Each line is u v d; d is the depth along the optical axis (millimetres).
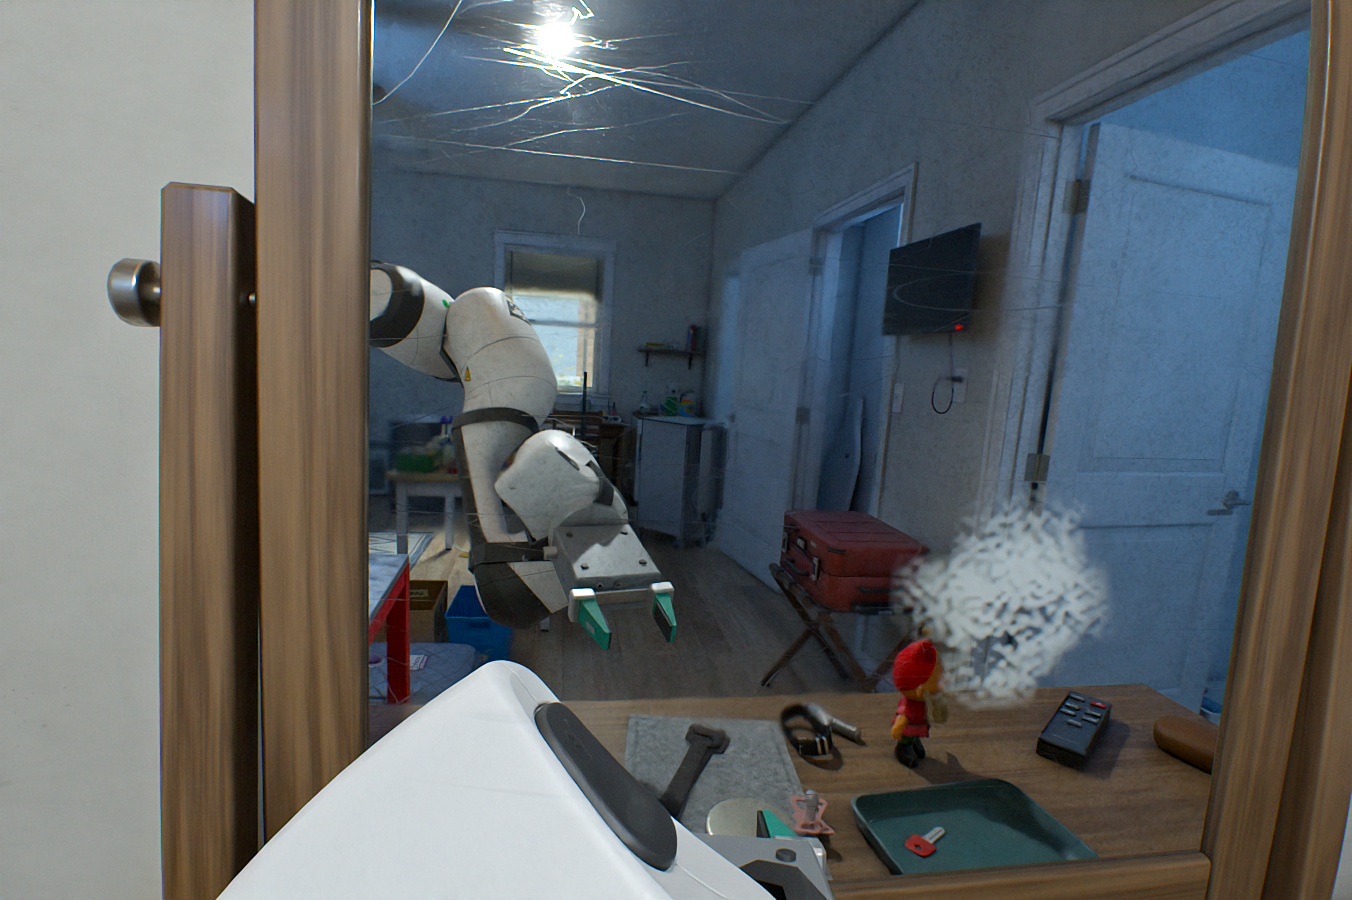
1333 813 429
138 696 381
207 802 314
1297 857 436
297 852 98
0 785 371
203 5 366
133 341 370
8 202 356
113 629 377
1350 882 544
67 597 372
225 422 306
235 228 304
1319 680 431
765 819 254
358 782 100
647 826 100
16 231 357
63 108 357
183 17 364
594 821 91
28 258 359
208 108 369
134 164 365
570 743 104
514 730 98
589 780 97
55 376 364
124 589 376
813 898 102
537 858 89
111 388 369
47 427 365
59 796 377
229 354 305
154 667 381
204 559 307
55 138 358
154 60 363
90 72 358
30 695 371
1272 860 452
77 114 359
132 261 302
